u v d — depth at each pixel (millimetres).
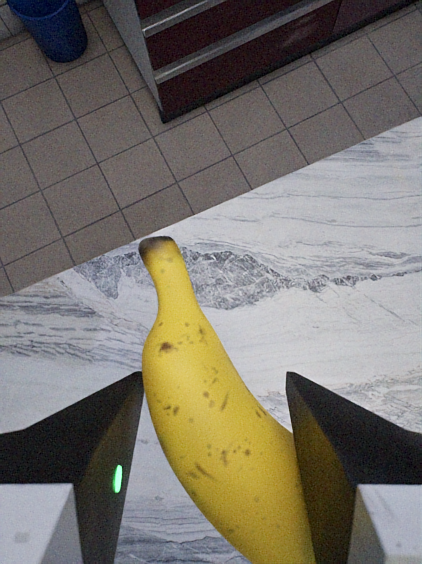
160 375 110
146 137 1439
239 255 440
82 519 68
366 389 409
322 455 83
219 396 110
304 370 414
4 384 422
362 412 93
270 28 1193
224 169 1406
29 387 420
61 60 1495
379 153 458
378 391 408
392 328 420
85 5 1556
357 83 1454
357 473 69
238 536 106
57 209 1396
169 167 1415
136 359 422
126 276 440
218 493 105
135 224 1377
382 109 1430
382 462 71
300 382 115
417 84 1444
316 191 452
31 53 1522
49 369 423
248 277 435
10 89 1495
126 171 1416
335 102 1442
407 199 447
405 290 427
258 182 1392
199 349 113
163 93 1230
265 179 1393
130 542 388
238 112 1447
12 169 1432
